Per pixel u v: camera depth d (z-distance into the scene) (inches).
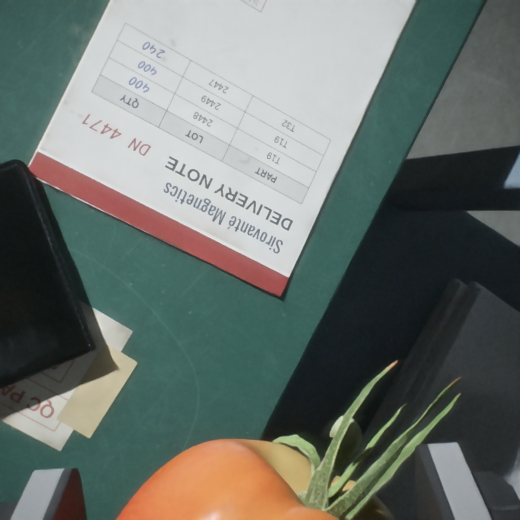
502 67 54.59
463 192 25.30
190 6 17.49
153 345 17.69
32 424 16.96
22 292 16.31
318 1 18.38
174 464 5.70
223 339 18.17
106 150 17.09
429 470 5.32
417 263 31.12
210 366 18.11
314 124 18.50
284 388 18.68
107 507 17.55
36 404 16.97
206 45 17.64
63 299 16.58
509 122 54.96
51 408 17.07
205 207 17.81
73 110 16.84
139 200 17.37
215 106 17.77
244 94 17.96
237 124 17.94
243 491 5.20
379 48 18.90
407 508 28.83
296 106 18.35
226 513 5.10
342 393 30.42
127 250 17.41
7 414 16.80
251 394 18.44
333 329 30.18
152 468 17.81
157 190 17.47
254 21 17.95
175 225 17.62
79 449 17.30
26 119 16.64
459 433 29.34
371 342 30.69
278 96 18.20
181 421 17.96
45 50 16.69
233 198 18.00
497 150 24.38
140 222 17.38
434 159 27.62
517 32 54.81
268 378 18.54
